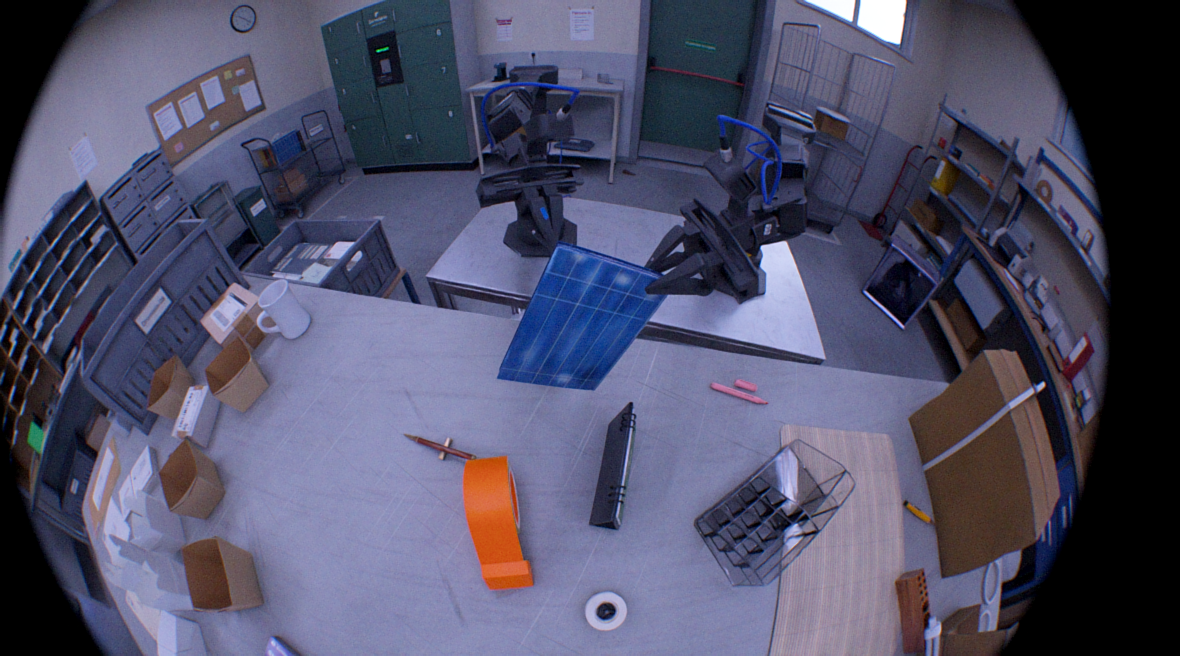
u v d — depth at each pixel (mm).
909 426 424
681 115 2732
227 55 1420
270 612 256
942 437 320
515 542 335
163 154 1082
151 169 1015
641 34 2093
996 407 190
